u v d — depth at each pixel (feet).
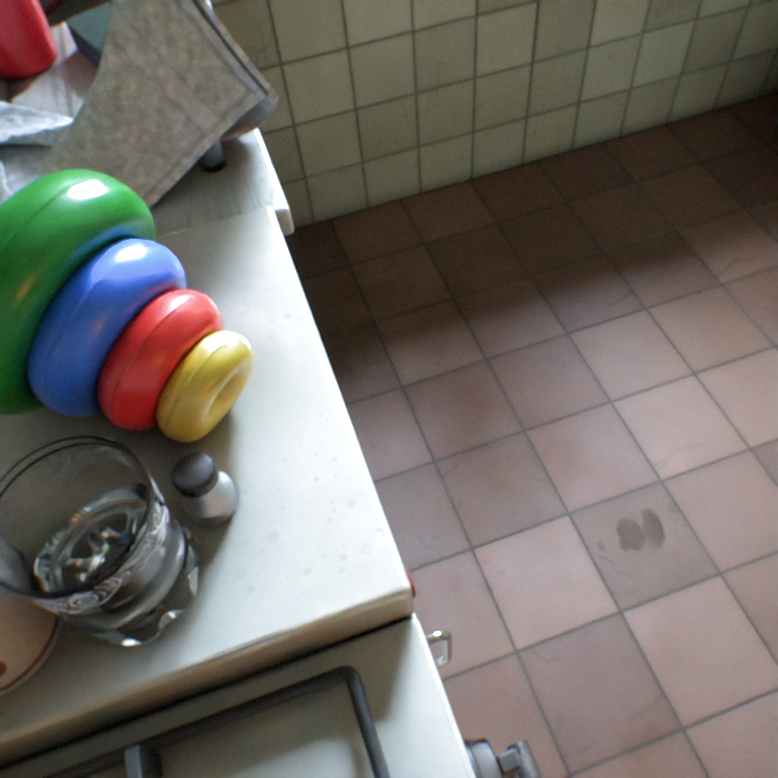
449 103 5.673
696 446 4.692
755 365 5.027
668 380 5.004
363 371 5.226
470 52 5.382
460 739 1.253
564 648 4.018
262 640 1.258
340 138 5.592
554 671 3.952
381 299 5.620
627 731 3.757
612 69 5.943
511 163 6.382
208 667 1.248
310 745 1.259
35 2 2.356
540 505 4.526
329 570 1.322
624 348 5.189
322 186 5.895
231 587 1.316
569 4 5.341
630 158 6.391
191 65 1.801
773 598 4.099
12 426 1.558
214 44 1.760
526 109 5.972
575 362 5.145
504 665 3.987
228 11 4.577
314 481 1.430
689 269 5.585
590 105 6.164
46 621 1.245
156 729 1.291
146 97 1.836
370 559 1.328
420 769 1.226
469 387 5.082
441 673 3.986
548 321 5.379
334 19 4.844
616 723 3.783
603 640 4.029
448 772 1.221
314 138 5.515
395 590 1.293
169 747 1.273
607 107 6.244
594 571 4.259
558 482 4.609
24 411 1.412
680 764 3.655
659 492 4.522
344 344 5.384
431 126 5.787
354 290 5.695
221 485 1.358
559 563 4.302
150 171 1.970
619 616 4.099
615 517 4.446
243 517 1.395
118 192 1.339
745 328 5.218
